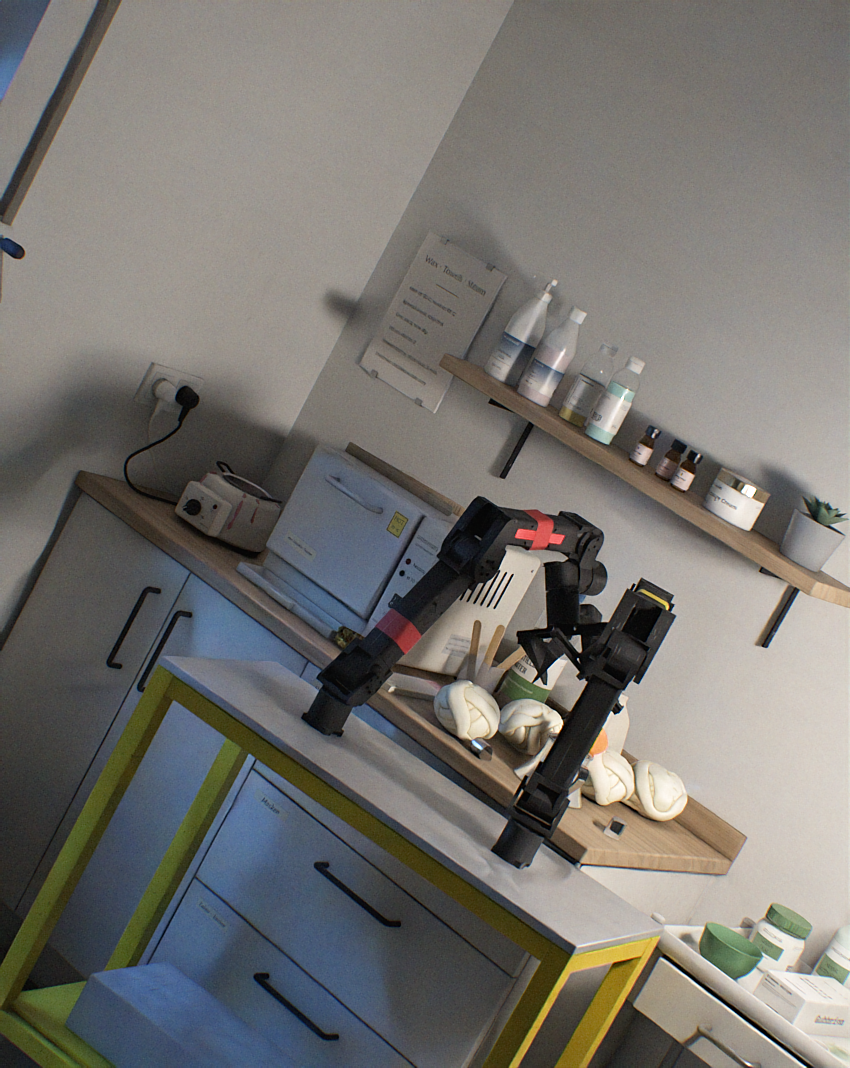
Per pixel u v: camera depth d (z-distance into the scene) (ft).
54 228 13.799
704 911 13.967
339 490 14.180
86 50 13.231
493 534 12.598
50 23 13.051
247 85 14.354
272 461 16.249
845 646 13.727
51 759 14.732
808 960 13.561
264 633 13.961
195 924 13.917
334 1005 13.290
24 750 14.868
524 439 15.138
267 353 15.671
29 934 12.558
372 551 14.111
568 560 13.446
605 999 12.293
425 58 15.380
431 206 15.849
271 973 13.562
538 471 15.066
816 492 13.976
